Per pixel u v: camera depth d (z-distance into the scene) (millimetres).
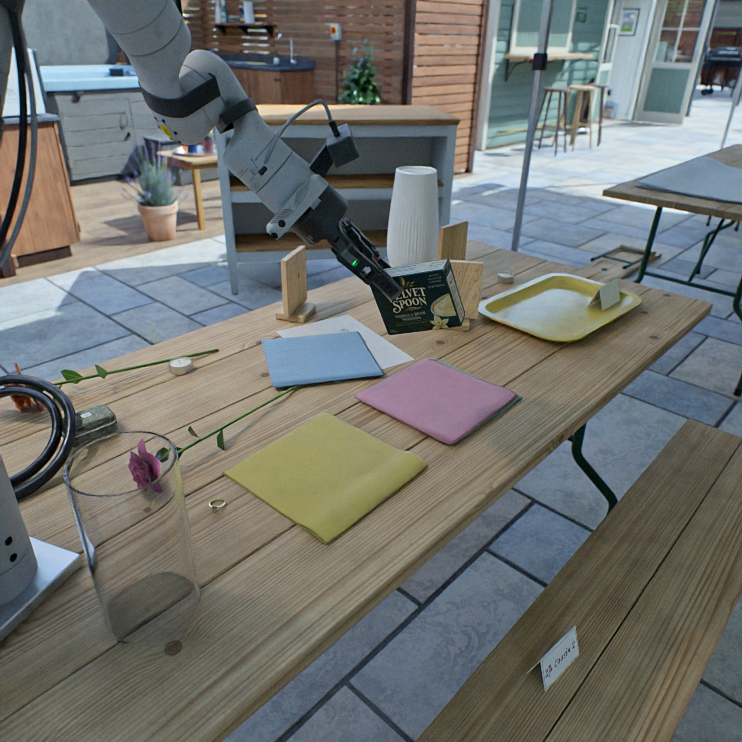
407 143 3402
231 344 1160
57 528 726
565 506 1893
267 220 3466
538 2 7401
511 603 1565
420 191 1385
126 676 563
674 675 892
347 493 779
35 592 625
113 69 6978
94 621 614
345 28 6834
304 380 1026
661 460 1347
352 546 710
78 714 531
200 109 681
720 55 15588
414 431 918
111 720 527
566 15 7947
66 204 3699
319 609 632
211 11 8272
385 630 1487
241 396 996
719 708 1330
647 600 1011
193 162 4163
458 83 6111
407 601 1564
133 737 514
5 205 3459
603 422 2312
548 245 4258
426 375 1052
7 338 2828
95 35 7103
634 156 7553
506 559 1699
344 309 1317
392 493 789
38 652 582
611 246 4267
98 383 1023
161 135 5835
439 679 1376
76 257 3838
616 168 6838
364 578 669
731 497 1243
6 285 3401
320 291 1406
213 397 992
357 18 6676
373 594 653
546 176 6359
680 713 842
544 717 833
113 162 5673
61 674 563
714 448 1391
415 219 1410
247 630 608
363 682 1367
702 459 1354
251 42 7946
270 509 763
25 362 2631
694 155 7707
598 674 891
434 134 3130
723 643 1473
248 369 1076
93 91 5336
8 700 540
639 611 991
